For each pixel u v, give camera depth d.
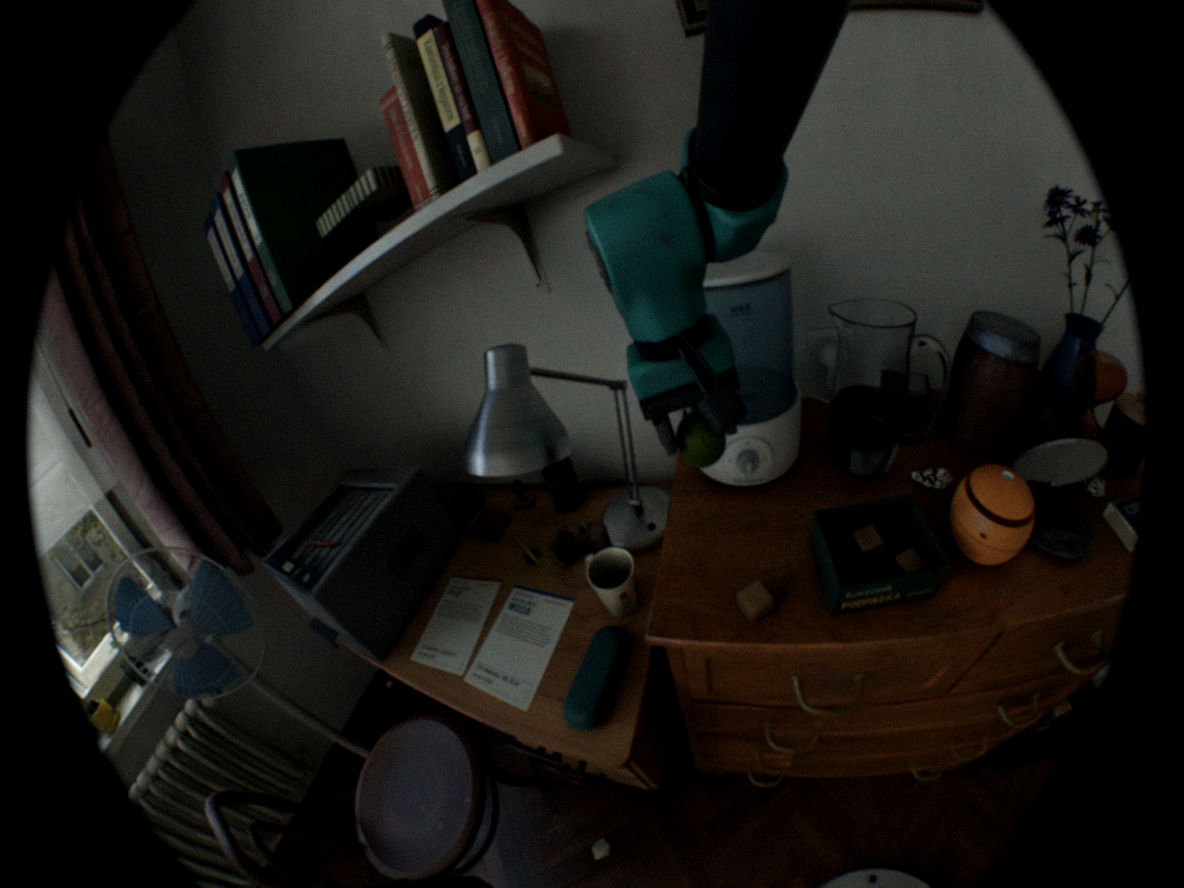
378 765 0.656
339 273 0.480
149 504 0.520
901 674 0.292
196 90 0.531
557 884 0.642
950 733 0.349
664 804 0.773
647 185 0.213
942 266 0.392
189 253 0.711
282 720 0.899
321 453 1.264
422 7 0.395
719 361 0.282
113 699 0.408
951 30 0.195
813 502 0.416
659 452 0.800
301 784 0.806
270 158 0.426
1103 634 0.144
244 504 0.784
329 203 0.566
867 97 0.316
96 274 0.339
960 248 0.363
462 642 0.605
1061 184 0.209
